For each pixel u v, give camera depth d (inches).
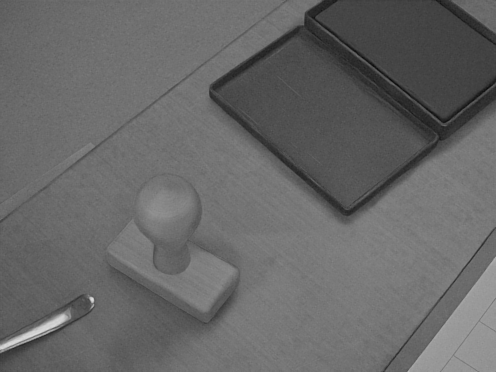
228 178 24.70
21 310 22.83
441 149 25.05
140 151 25.16
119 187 24.60
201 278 22.46
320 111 25.59
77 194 24.51
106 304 22.90
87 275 23.31
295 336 22.40
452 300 22.66
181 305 22.45
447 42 26.18
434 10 26.79
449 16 26.67
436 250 23.51
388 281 23.10
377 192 24.21
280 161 24.94
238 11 67.18
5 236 23.89
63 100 63.41
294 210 24.18
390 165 24.68
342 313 22.68
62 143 61.64
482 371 21.66
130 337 22.44
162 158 25.04
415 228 23.85
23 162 60.93
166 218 20.78
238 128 25.50
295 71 26.30
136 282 23.19
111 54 65.36
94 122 62.46
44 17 67.17
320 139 25.13
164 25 66.61
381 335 22.37
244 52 26.82
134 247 22.91
